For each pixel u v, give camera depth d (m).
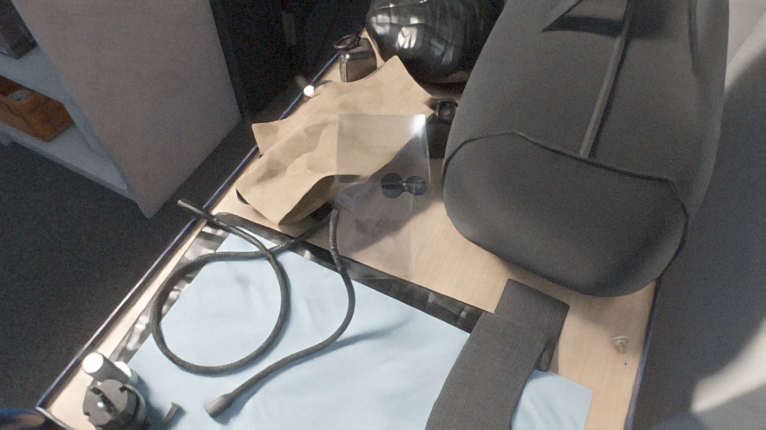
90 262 1.502
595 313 0.541
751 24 0.867
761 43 0.793
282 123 0.676
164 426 0.466
